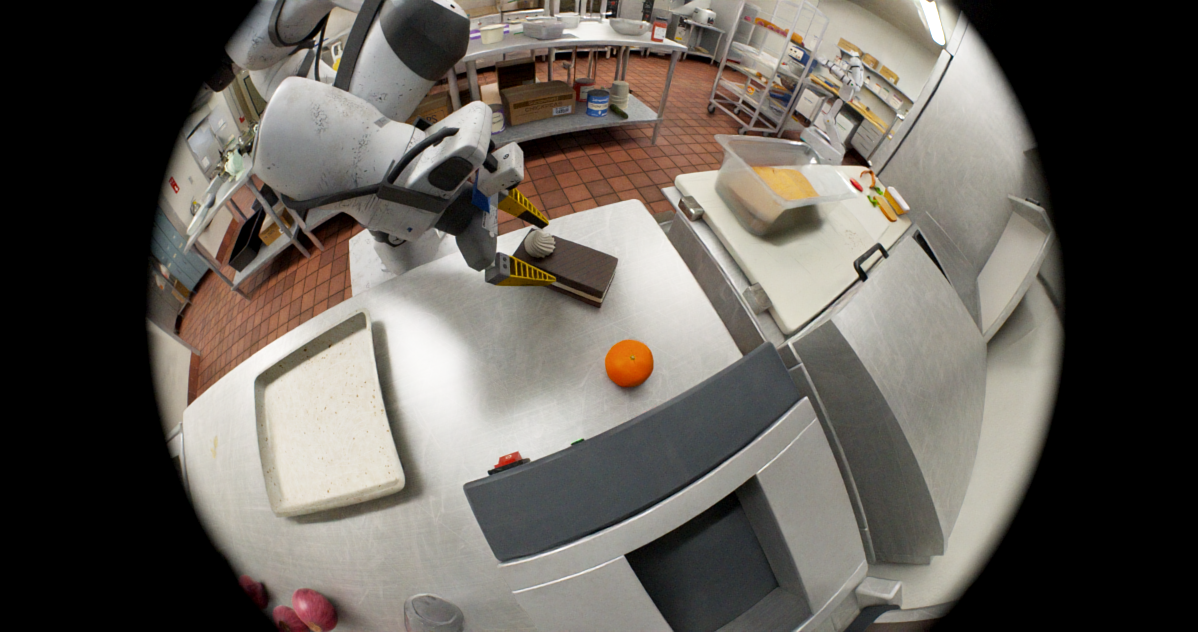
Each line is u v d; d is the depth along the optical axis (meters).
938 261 0.565
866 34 1.612
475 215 0.227
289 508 0.141
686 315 0.364
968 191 0.367
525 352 0.320
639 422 0.182
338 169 0.110
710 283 0.446
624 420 0.296
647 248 0.408
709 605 0.172
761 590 0.176
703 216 0.444
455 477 0.243
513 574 0.118
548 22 1.036
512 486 0.153
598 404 0.302
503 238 0.391
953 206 0.469
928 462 0.137
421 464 0.241
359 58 0.098
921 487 0.126
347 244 1.387
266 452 0.162
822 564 0.120
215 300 0.882
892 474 0.173
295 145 0.077
